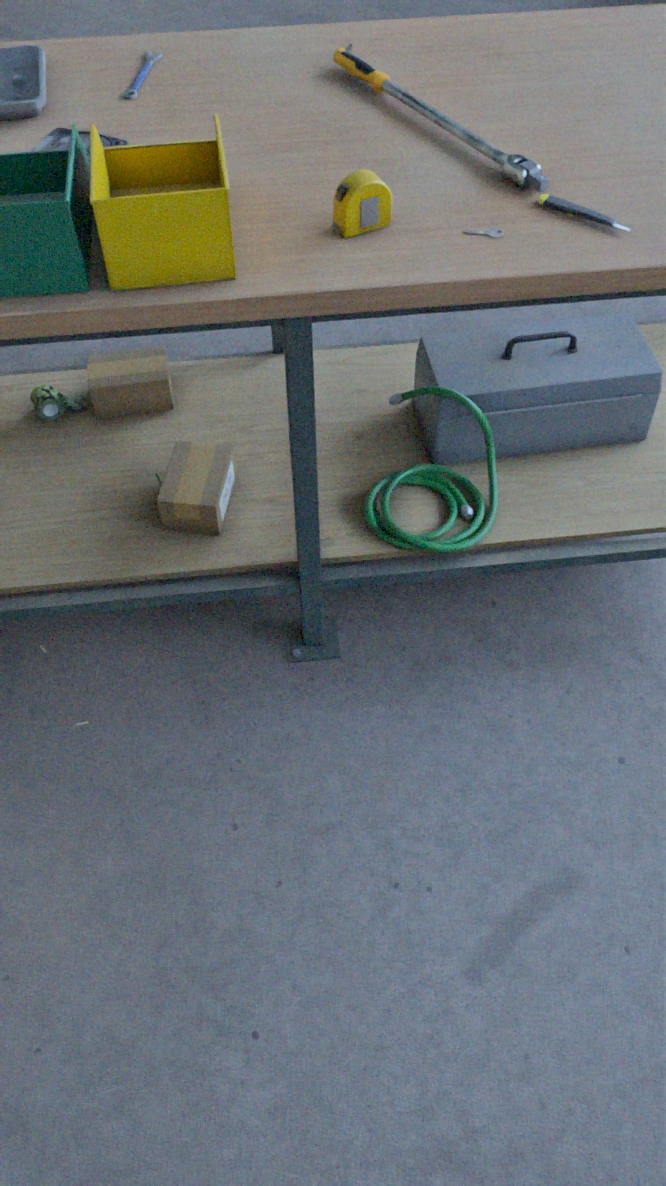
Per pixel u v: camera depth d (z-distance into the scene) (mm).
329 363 2177
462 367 1903
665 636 1992
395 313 1390
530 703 1898
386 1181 1414
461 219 1382
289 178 1450
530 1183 1411
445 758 1827
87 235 1322
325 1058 1514
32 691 1922
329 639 1985
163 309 1277
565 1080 1493
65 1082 1496
